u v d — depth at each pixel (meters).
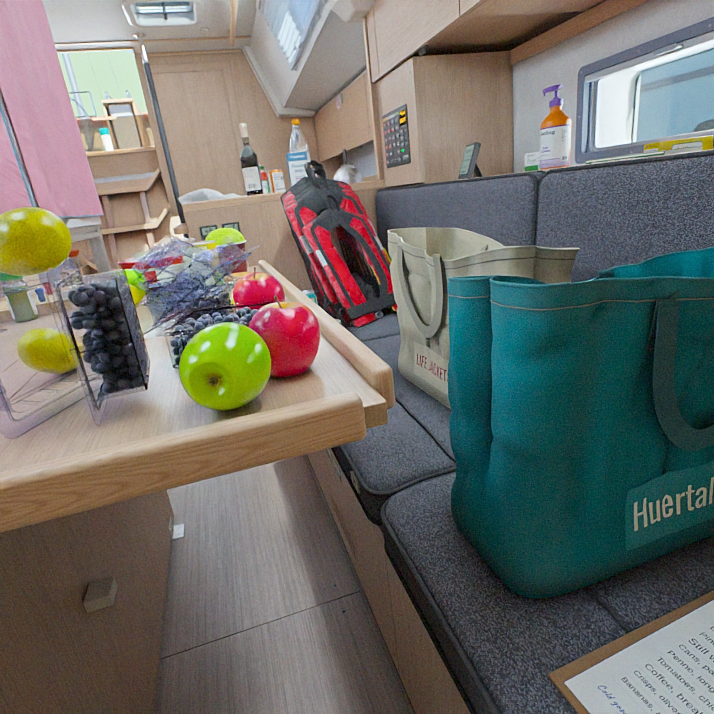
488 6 1.226
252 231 1.973
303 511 1.416
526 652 0.448
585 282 0.389
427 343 0.978
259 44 3.199
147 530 1.119
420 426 0.891
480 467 0.541
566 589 0.498
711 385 0.477
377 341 1.412
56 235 0.370
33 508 0.318
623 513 0.495
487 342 0.496
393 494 0.746
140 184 3.657
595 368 0.426
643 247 0.812
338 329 0.558
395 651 0.868
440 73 1.650
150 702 0.882
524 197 1.103
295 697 0.891
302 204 1.669
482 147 1.773
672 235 0.759
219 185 3.710
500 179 1.192
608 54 1.335
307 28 2.203
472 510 0.557
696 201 0.715
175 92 3.446
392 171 1.972
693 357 0.448
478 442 0.535
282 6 2.357
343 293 1.581
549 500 0.471
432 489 0.704
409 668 0.784
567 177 0.967
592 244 0.920
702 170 0.703
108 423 0.420
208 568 1.238
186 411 0.425
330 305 1.610
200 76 3.463
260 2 2.615
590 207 0.913
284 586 1.150
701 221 0.711
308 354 0.463
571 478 0.473
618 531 0.500
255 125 3.660
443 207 1.474
